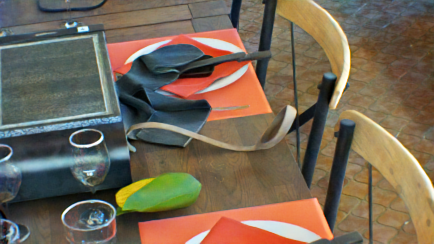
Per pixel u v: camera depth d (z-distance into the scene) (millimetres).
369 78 3880
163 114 2110
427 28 4212
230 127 2081
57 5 2650
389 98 3744
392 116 3638
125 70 2260
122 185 1893
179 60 2276
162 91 2177
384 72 3914
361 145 1893
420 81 3838
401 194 1769
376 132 1862
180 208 1838
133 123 2107
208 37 2436
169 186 1814
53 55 2136
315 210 1820
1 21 2588
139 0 2645
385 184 3280
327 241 1670
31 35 2221
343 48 2141
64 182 1871
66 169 1860
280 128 1940
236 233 1738
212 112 2135
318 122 2092
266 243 1721
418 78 3858
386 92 3785
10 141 1871
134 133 2070
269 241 1722
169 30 2484
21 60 2126
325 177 3335
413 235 3045
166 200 1810
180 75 2231
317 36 2297
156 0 2638
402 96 3750
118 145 1868
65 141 1866
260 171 1938
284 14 2417
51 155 1854
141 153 2017
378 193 3240
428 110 3655
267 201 1853
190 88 2173
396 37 4162
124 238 1785
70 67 2085
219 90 2213
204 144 2031
